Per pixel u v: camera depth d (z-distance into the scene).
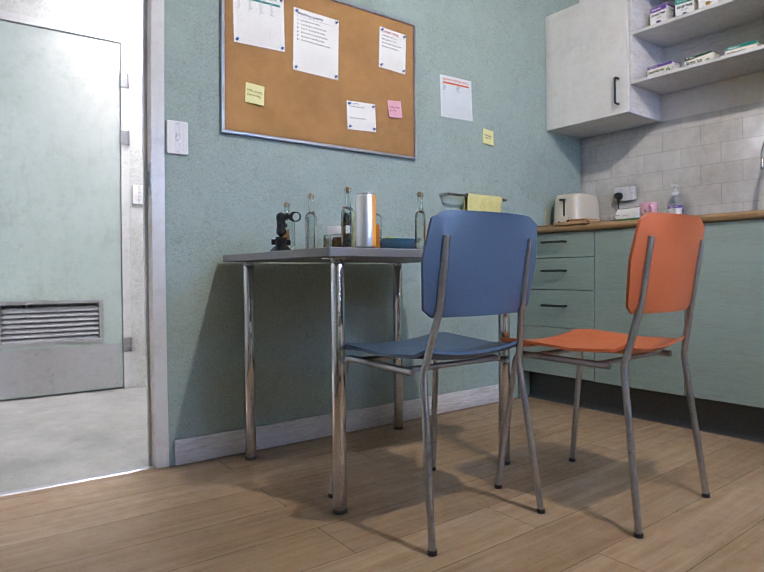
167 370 2.036
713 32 2.819
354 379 2.510
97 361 3.356
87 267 3.320
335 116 2.423
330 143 2.410
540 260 3.009
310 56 2.347
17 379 3.113
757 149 2.691
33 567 1.313
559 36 3.181
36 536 1.473
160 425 2.014
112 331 3.405
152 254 1.993
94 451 2.206
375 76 2.543
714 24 2.726
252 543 1.447
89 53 3.307
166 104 2.022
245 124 2.186
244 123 2.184
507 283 1.538
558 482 1.856
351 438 2.382
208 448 2.114
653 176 3.104
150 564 1.336
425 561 1.352
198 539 1.468
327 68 2.396
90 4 3.305
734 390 2.263
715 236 2.312
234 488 1.825
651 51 2.970
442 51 2.793
